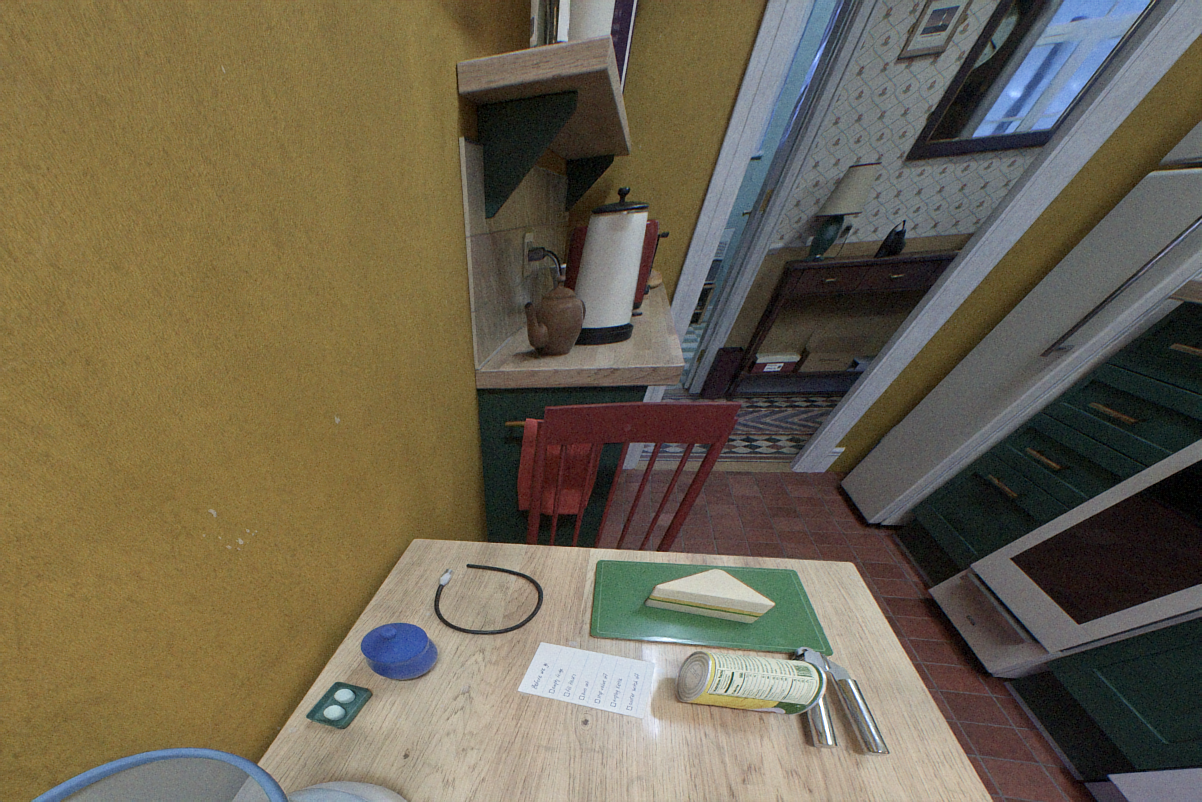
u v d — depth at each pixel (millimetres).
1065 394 1117
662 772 339
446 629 478
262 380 299
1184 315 917
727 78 1090
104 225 192
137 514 234
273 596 363
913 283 2189
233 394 278
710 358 2852
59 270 180
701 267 1438
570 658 431
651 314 1044
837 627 437
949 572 1393
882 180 2015
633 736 364
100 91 180
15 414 176
